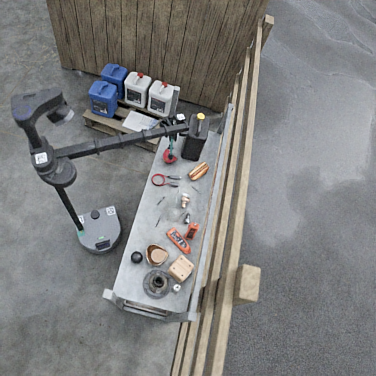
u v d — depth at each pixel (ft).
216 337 2.976
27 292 5.948
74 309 6.039
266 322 6.890
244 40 7.209
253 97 4.905
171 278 4.507
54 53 9.593
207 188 5.455
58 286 6.180
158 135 4.143
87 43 8.243
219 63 8.037
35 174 7.307
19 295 5.875
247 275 3.150
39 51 9.484
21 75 8.785
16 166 7.277
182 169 5.526
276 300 7.223
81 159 7.847
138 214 4.890
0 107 8.021
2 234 6.384
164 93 7.953
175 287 4.188
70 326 5.854
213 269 4.179
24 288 5.970
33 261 6.290
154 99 8.101
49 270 6.292
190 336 4.512
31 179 7.214
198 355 3.563
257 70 5.337
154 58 8.332
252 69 5.428
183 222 5.015
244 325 6.740
